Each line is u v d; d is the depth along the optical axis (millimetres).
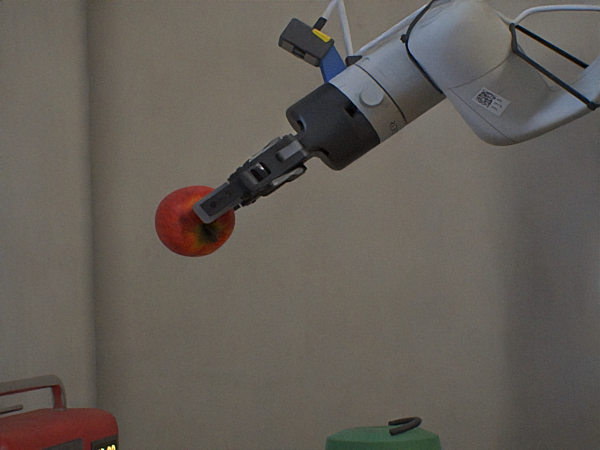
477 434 1838
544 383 1823
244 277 1906
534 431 1824
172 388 1921
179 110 1932
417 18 1322
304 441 1883
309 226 1891
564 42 1832
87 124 1949
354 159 1348
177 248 1326
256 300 1902
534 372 1826
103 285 1945
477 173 1849
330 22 1894
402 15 1875
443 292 1853
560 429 1817
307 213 1892
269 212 1902
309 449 1881
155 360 1927
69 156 1885
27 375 1733
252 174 1291
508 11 1848
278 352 1894
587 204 1820
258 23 1914
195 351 1917
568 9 1301
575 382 1816
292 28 1341
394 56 1332
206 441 1909
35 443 1161
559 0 1835
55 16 1859
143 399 1929
